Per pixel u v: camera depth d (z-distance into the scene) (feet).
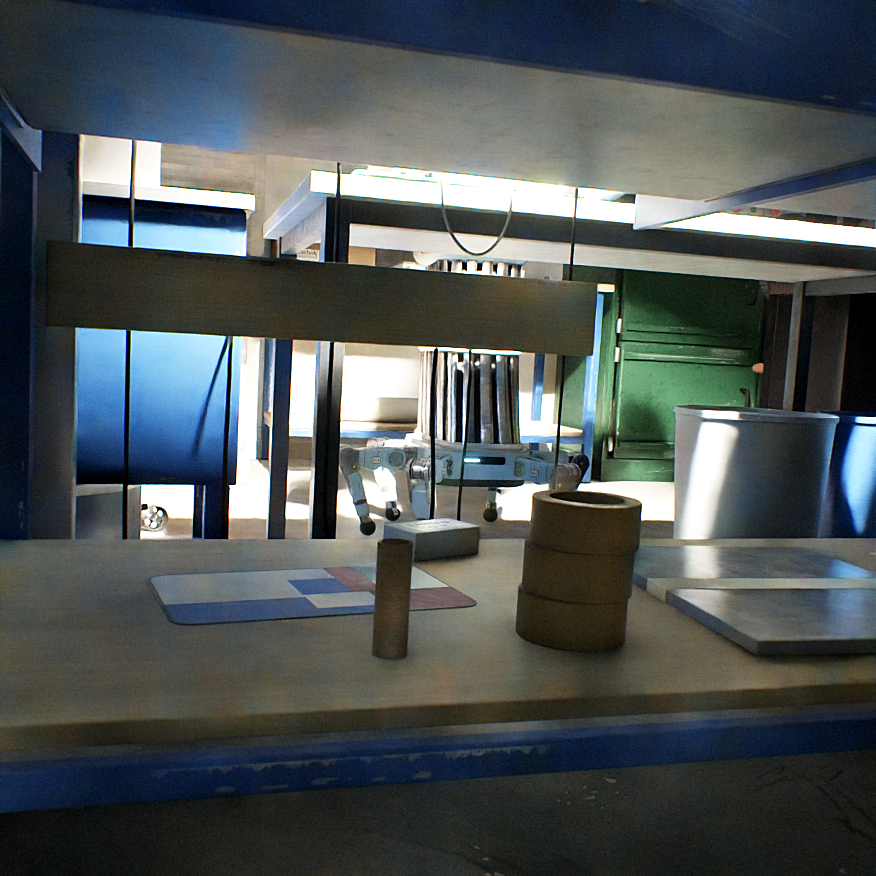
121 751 4.021
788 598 3.703
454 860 3.304
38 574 3.650
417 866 3.253
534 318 5.041
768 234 5.541
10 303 4.136
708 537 5.933
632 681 2.801
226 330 4.622
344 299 4.760
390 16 2.181
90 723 2.302
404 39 2.195
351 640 3.045
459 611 3.454
